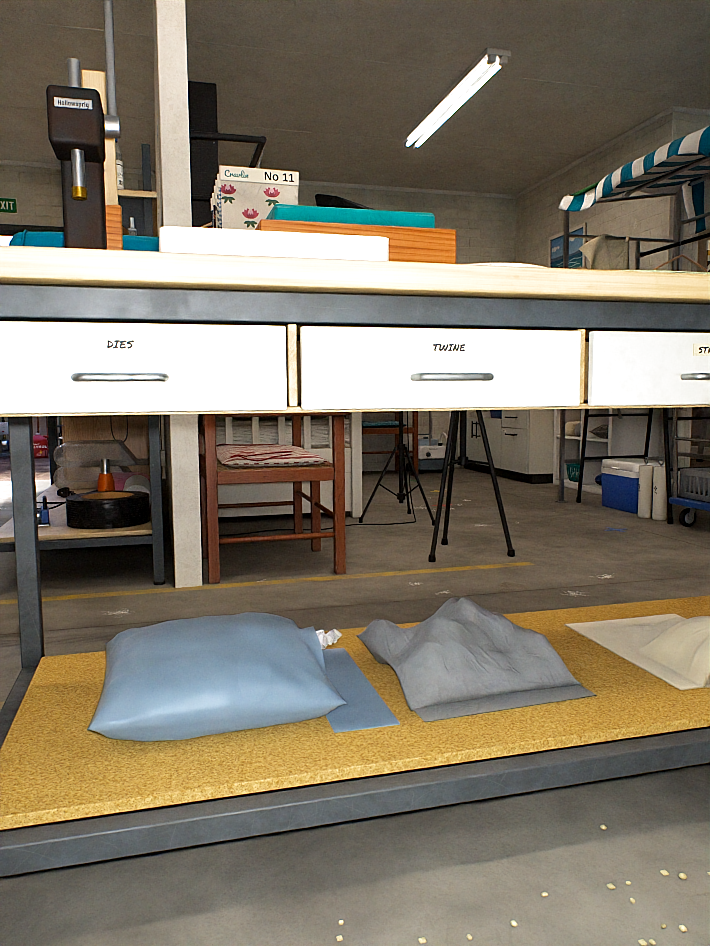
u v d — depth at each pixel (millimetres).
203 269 870
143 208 2686
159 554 2800
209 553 2809
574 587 2728
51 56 4144
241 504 3756
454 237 1316
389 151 5803
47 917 1017
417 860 1134
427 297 988
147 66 4279
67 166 1122
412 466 4123
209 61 4221
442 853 1151
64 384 869
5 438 9192
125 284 877
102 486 3349
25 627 1518
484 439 3238
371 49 4091
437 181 6629
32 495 1498
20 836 936
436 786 1061
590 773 1127
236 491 4142
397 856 1145
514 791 1095
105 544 2750
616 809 1269
